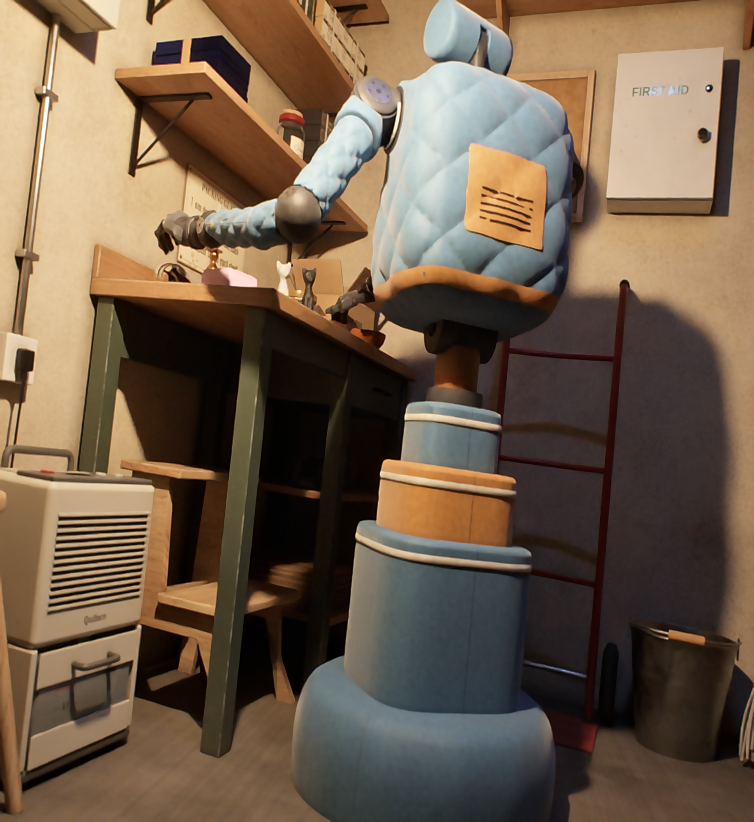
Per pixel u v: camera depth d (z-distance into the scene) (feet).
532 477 8.213
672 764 6.450
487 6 8.587
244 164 7.425
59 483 4.437
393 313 5.382
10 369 5.121
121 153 6.146
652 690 6.720
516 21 8.694
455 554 4.757
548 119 5.139
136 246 6.408
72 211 5.686
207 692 5.292
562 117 5.217
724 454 7.537
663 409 7.779
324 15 7.872
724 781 6.224
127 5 6.081
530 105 5.106
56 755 4.548
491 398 8.449
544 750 4.772
